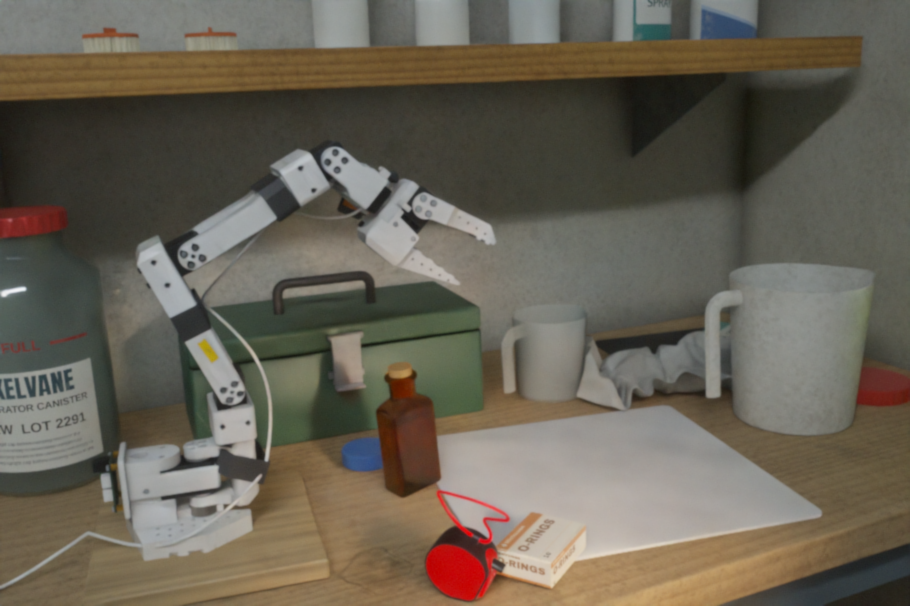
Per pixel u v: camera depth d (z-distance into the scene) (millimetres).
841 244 1266
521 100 1243
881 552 832
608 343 1310
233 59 826
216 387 726
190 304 704
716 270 1447
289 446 985
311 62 856
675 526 776
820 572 803
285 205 712
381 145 1175
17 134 1000
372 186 735
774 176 1367
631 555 738
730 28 1171
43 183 1021
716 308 960
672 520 786
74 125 1022
